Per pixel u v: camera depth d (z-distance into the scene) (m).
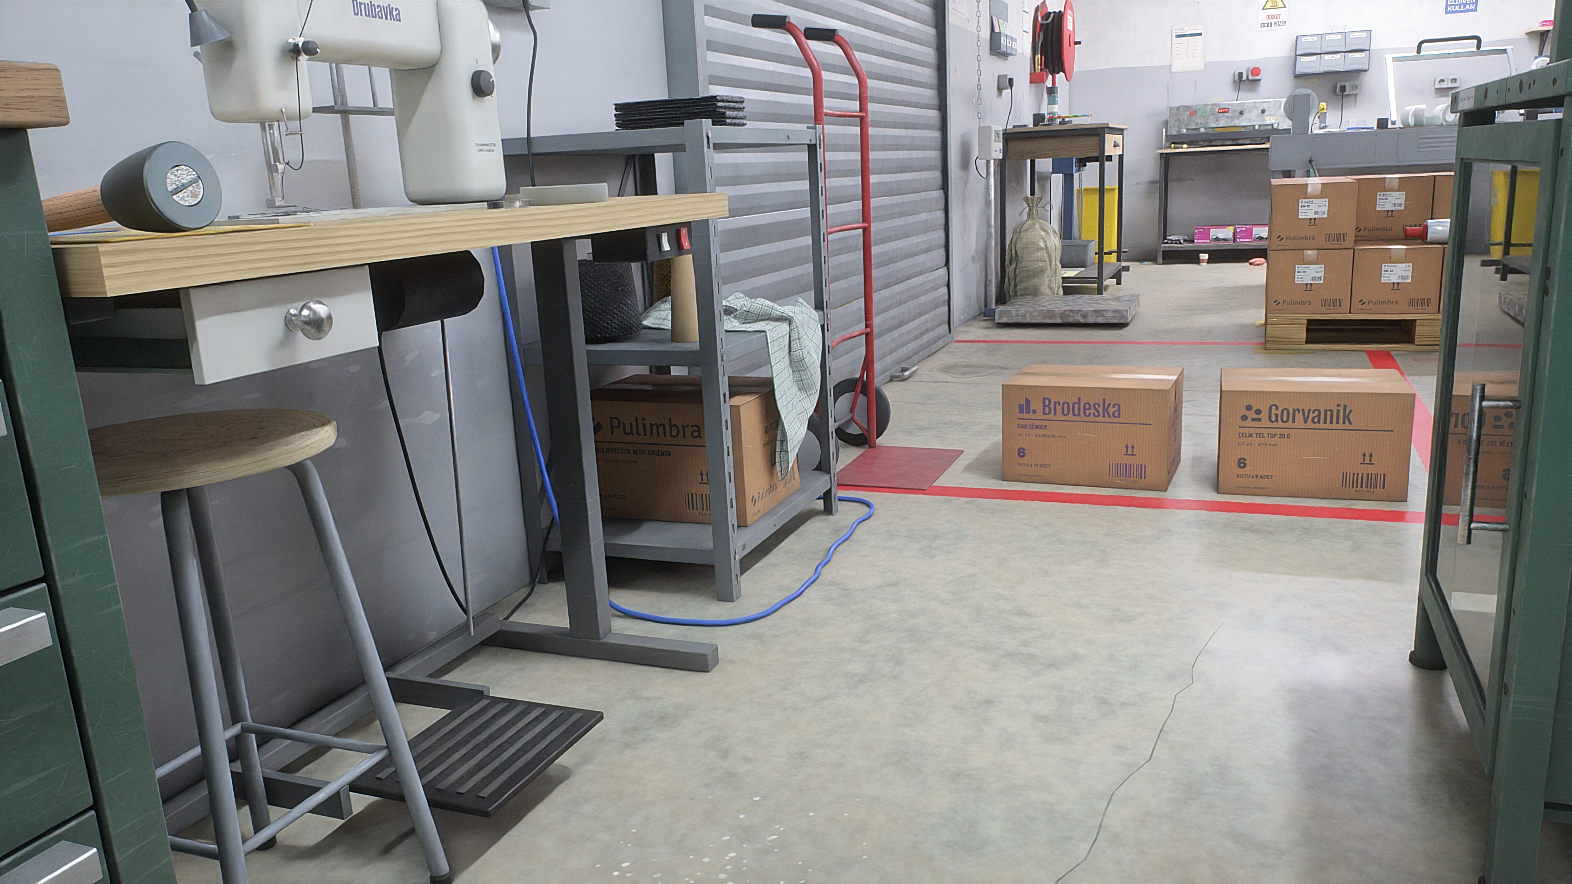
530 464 2.275
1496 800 1.199
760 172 3.204
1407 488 2.574
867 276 3.165
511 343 2.100
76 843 0.820
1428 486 1.698
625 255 1.581
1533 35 7.531
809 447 2.897
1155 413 2.718
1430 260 4.320
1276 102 7.942
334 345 1.037
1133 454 2.763
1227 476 2.696
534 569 2.333
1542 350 1.094
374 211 1.274
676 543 2.225
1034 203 6.088
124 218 0.916
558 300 1.812
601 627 1.943
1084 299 5.778
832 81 3.737
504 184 1.561
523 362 2.223
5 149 0.763
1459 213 1.570
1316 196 4.407
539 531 2.306
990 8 6.038
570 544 1.916
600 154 2.470
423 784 1.393
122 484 1.002
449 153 1.481
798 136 2.395
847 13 3.844
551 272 1.804
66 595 0.815
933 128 4.901
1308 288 4.494
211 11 1.186
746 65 3.111
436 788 1.384
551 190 1.425
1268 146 7.796
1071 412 2.799
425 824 1.315
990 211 5.729
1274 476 2.661
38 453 0.792
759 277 3.221
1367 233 4.735
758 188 3.205
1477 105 1.421
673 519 2.363
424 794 1.317
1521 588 1.134
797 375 2.413
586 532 1.899
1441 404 1.638
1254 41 8.122
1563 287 1.059
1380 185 4.677
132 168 0.892
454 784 1.395
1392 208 4.680
